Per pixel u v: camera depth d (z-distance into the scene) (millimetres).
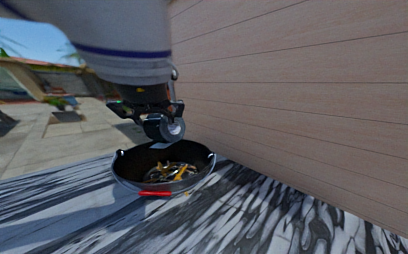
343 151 348
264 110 437
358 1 221
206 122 690
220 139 686
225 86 491
